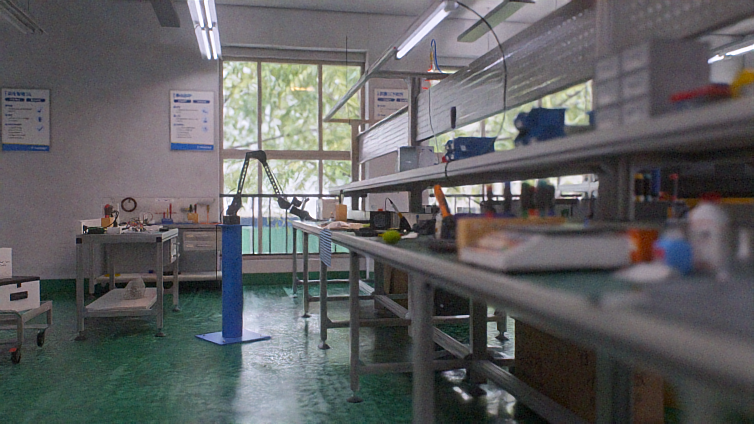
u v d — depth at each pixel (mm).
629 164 2000
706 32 1617
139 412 2923
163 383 3401
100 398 3138
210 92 7338
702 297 760
